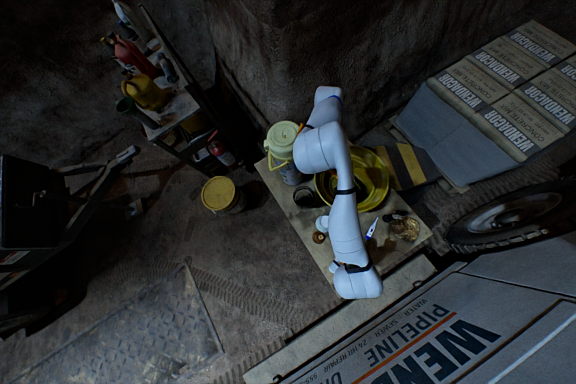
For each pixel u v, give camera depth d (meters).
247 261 1.612
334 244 0.363
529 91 1.047
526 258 0.667
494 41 1.181
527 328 0.457
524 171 1.458
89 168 1.596
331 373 0.752
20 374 1.634
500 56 1.143
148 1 1.762
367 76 1.435
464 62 1.171
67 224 1.437
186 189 1.922
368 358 0.706
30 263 1.350
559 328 0.408
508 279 0.637
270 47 1.046
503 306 0.555
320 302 1.433
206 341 1.476
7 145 1.908
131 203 1.938
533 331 0.438
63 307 1.767
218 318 1.517
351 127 1.659
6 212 1.203
